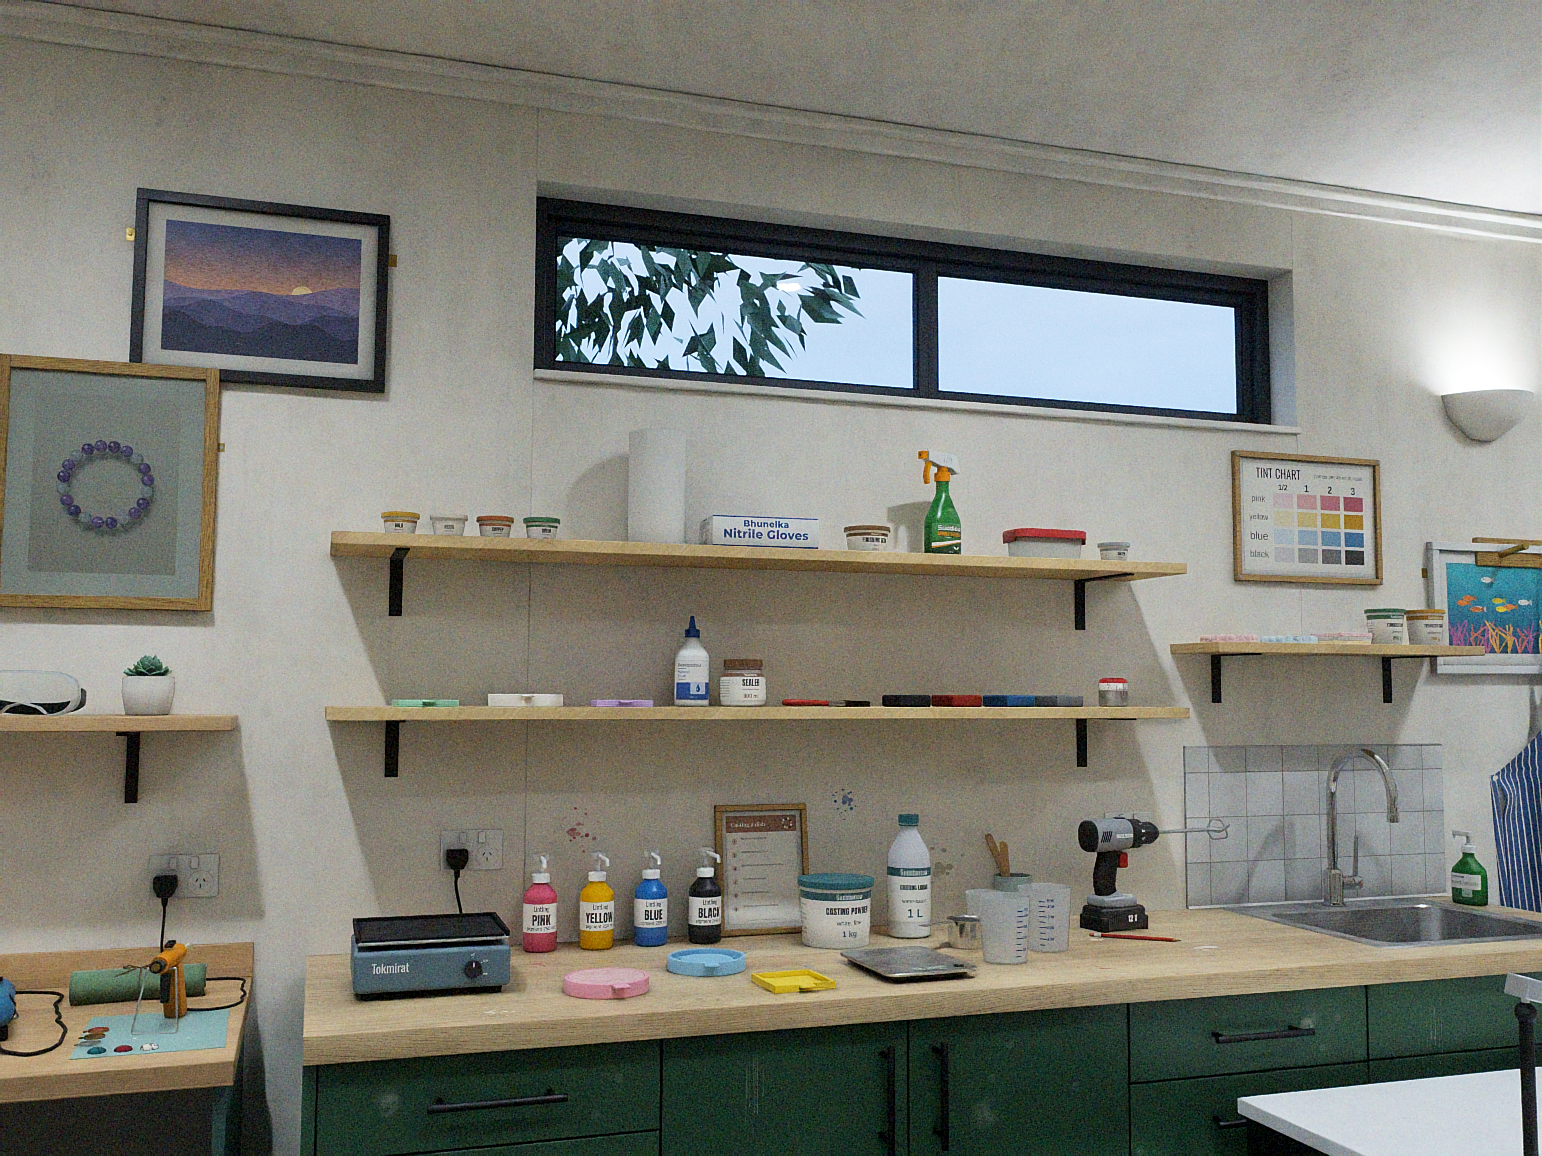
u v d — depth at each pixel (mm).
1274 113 2902
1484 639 3400
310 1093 1958
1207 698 3152
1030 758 3000
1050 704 2865
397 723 2588
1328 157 3139
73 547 2427
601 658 2722
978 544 2998
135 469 2468
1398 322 3403
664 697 2756
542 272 2833
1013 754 2988
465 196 2704
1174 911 3055
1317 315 3327
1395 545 3350
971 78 2742
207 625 2501
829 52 2633
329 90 2638
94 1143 2357
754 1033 2167
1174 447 3173
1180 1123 2391
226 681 2504
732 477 2834
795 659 2848
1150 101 2846
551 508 2713
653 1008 2103
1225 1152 2415
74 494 2434
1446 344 3445
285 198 2598
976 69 2703
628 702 2549
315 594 2563
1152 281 3297
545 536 2568
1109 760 3060
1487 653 3400
